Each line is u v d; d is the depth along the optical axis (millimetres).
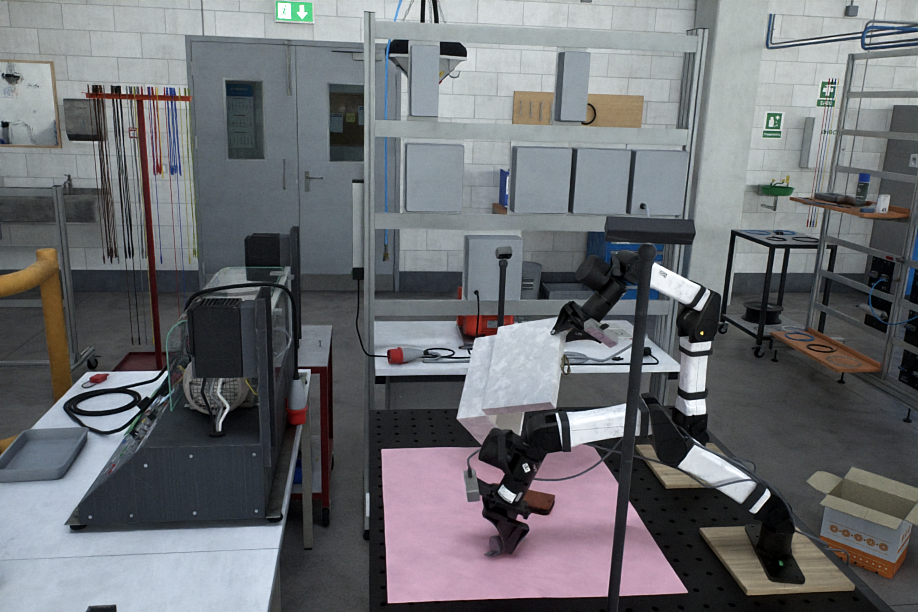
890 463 3975
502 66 6745
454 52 2996
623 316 6596
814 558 1590
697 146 6764
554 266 7295
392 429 2174
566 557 1586
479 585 1484
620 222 1087
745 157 6745
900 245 7223
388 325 3468
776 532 1540
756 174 7314
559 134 2938
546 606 1430
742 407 4659
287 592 2776
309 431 2903
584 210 2948
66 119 6278
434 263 7135
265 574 1636
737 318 6007
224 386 1873
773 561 1557
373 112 2827
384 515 1720
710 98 6565
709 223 6864
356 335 5812
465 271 3013
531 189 2899
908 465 3960
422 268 7133
